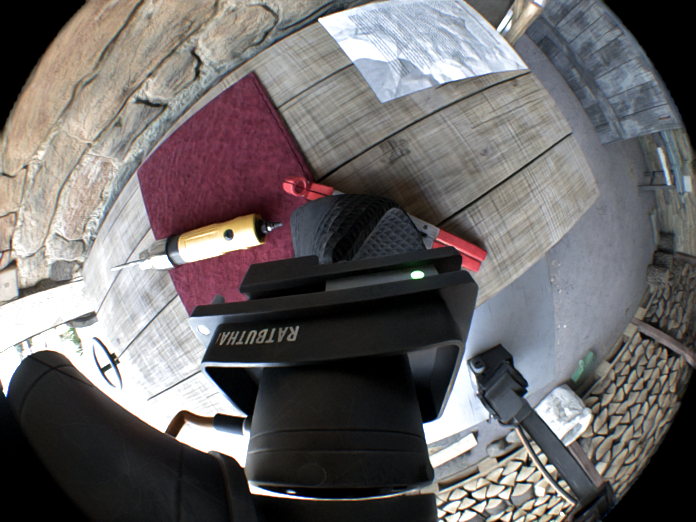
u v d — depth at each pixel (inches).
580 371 40.21
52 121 3.24
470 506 34.32
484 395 15.28
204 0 5.32
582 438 27.01
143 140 12.44
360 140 11.42
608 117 24.64
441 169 11.24
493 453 43.47
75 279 15.36
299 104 11.40
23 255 5.46
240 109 11.51
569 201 10.54
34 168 3.73
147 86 8.49
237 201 12.14
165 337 14.02
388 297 3.00
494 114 10.47
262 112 11.44
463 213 11.41
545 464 31.11
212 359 2.64
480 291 11.79
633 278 36.56
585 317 40.47
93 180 10.51
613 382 30.87
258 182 11.92
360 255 11.52
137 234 13.28
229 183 12.06
